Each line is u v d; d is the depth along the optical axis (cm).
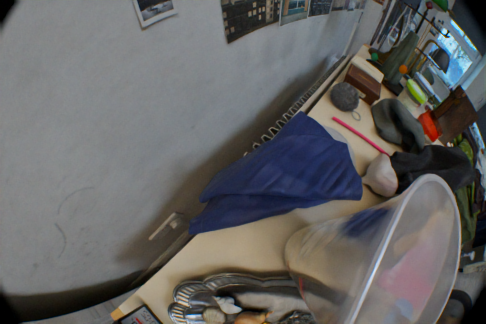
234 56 24.2
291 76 49.6
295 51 38.7
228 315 14.2
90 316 13.5
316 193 18.3
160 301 15.0
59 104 7.8
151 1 8.5
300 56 43.6
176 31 13.7
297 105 34.2
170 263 17.6
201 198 24.7
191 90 22.8
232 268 17.5
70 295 16.5
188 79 20.8
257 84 36.9
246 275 15.4
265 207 18.9
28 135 5.3
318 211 19.8
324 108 26.7
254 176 21.0
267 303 14.9
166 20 11.7
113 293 46.6
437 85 72.4
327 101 27.4
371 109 26.8
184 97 22.7
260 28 22.8
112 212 23.6
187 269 17.4
